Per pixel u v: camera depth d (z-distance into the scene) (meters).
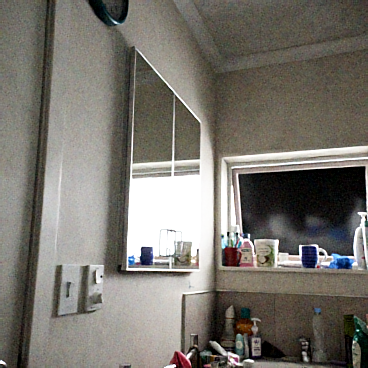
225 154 2.382
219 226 2.320
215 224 2.342
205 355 1.855
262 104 2.373
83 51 1.157
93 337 1.140
